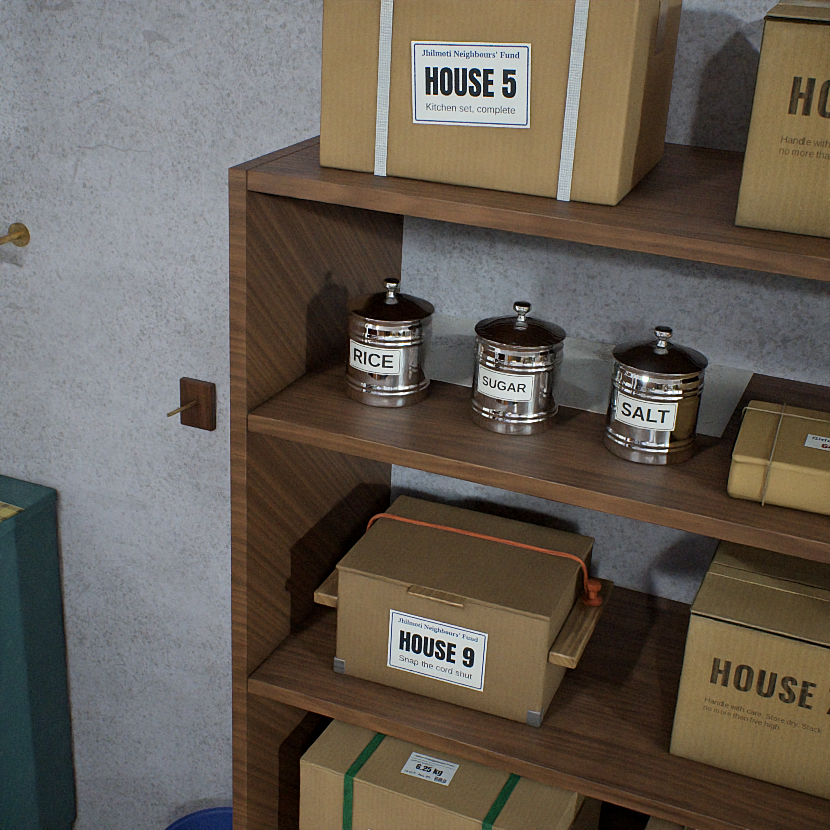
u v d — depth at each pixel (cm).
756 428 138.6
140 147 194.1
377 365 149.0
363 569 156.9
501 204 128.6
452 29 129.1
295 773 183.4
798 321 165.0
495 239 177.1
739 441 135.3
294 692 159.8
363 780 168.0
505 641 152.8
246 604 157.6
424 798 165.4
